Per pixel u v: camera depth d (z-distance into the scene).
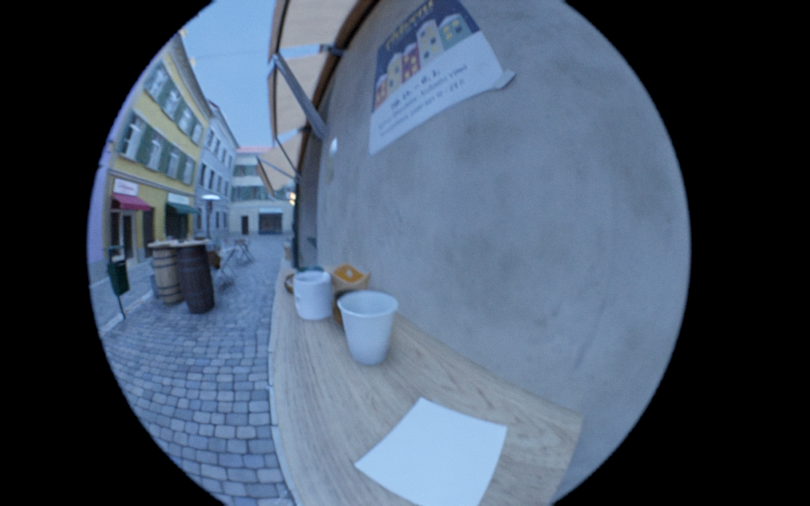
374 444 0.090
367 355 0.203
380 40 0.388
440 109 0.232
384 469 0.062
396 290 0.378
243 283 2.826
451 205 0.244
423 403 0.141
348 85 0.711
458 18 0.117
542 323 0.131
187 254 1.243
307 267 0.602
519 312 0.157
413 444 0.089
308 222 2.684
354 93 0.609
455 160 0.227
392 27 0.306
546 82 0.080
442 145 0.244
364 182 0.502
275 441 0.436
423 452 0.079
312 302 0.307
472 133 0.194
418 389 0.165
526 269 0.153
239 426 0.411
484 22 0.088
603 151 0.057
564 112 0.080
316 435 0.090
